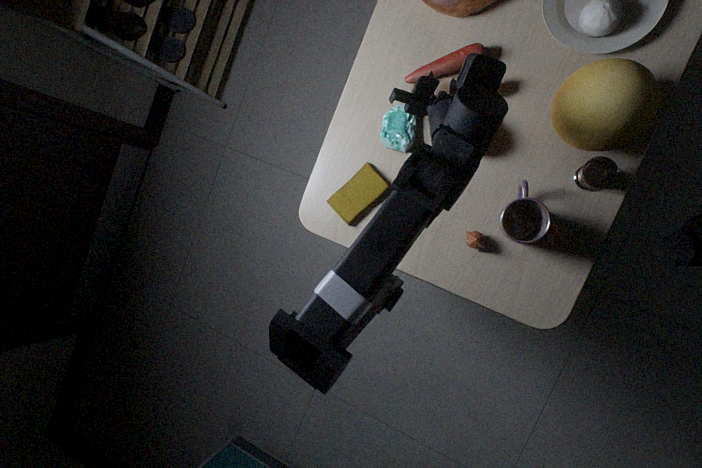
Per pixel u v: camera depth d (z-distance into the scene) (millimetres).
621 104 567
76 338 1908
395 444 1545
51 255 1611
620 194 688
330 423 1625
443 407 1491
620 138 599
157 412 1885
